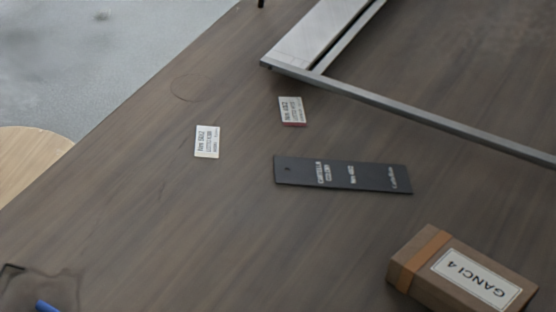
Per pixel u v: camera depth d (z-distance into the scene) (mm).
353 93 978
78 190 924
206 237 847
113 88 2459
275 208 872
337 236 831
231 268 810
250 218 863
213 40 1152
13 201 919
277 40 1136
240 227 854
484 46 1078
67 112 2383
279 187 897
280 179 904
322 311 757
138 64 2552
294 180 900
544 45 1067
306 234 837
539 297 747
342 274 791
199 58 1118
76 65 2581
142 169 943
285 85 1049
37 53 2660
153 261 827
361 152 931
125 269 822
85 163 961
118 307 784
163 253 834
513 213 834
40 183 940
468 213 840
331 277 789
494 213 836
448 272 738
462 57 1063
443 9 1161
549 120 946
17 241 868
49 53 2653
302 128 976
